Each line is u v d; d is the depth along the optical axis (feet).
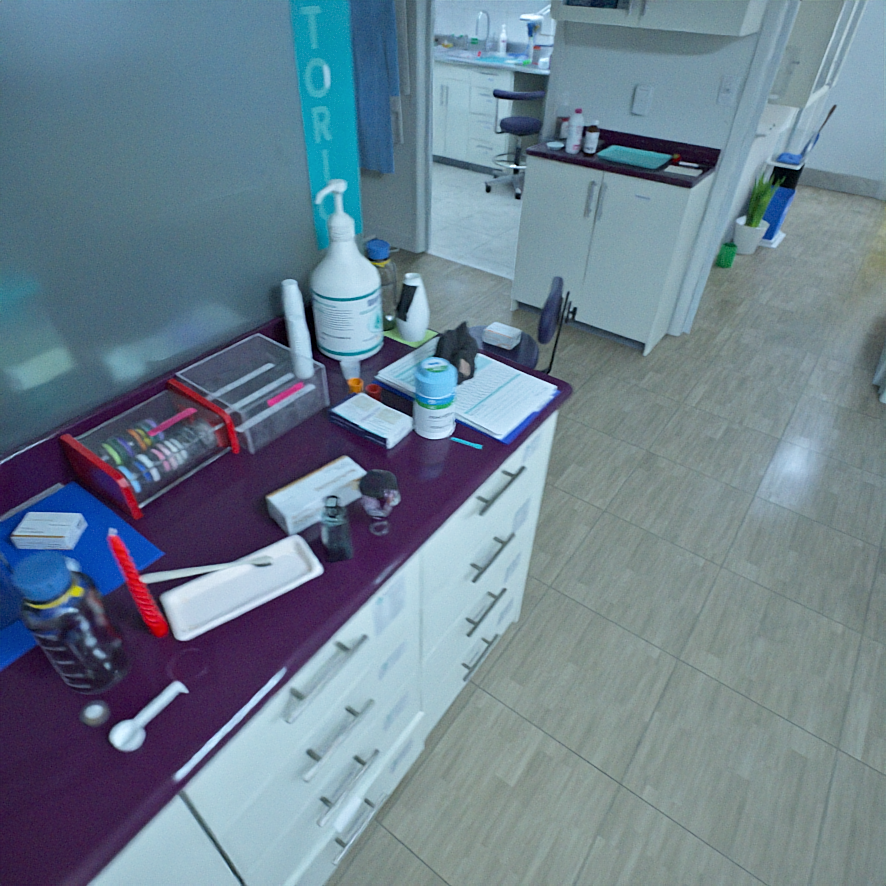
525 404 4.111
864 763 5.337
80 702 2.533
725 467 8.323
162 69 3.141
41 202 2.934
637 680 5.897
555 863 4.715
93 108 2.954
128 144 3.153
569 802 5.050
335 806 3.759
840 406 9.481
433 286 12.470
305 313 4.597
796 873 4.694
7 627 2.796
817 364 10.421
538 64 16.374
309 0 3.666
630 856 4.760
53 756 2.366
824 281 13.013
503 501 4.398
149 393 3.759
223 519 3.338
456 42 18.576
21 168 2.811
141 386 3.733
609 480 8.079
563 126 9.937
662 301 9.916
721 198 9.464
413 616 3.847
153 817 2.261
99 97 2.956
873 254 14.212
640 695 5.780
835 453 8.598
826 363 10.452
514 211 16.000
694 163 9.276
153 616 2.676
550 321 6.673
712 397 9.603
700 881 4.642
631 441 8.719
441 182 17.779
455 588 4.304
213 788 2.683
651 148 9.614
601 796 5.091
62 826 2.182
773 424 9.092
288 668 2.686
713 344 10.876
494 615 5.520
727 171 9.212
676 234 9.102
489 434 3.919
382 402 4.204
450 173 18.475
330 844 4.202
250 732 2.751
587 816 4.972
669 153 9.495
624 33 9.114
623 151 9.679
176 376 3.872
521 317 11.518
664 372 10.136
